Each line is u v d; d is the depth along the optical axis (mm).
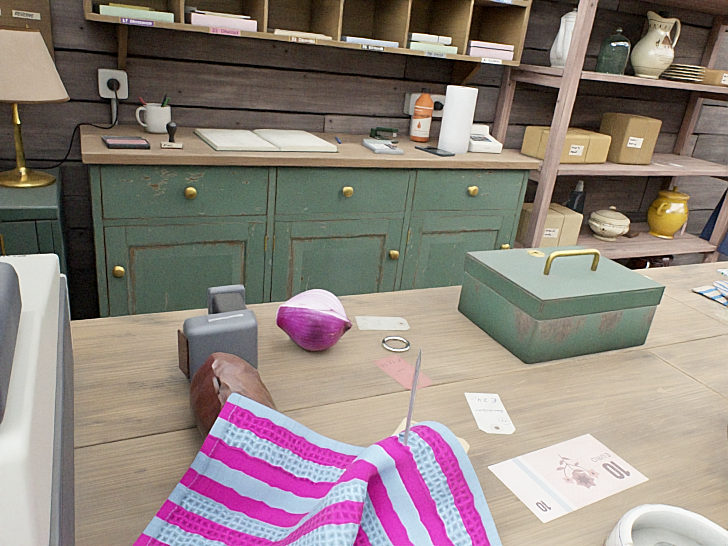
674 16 2722
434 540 392
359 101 2233
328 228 1906
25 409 240
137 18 1591
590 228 2955
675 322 835
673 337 787
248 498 414
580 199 2719
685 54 2842
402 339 689
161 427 501
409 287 2145
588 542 433
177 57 1909
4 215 1470
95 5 1684
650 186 3111
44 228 1520
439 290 850
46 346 329
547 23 2450
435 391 600
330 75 2146
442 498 397
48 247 1543
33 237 1520
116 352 603
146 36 1848
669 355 735
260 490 417
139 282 1718
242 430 420
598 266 764
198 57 1936
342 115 2235
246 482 412
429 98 2205
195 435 497
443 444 390
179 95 1957
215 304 656
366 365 633
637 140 2507
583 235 2820
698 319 855
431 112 2220
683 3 2527
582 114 2720
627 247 2712
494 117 2522
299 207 1833
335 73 2231
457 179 2044
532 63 2495
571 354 697
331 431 521
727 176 2829
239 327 555
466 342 708
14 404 241
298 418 534
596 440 551
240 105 2054
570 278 710
